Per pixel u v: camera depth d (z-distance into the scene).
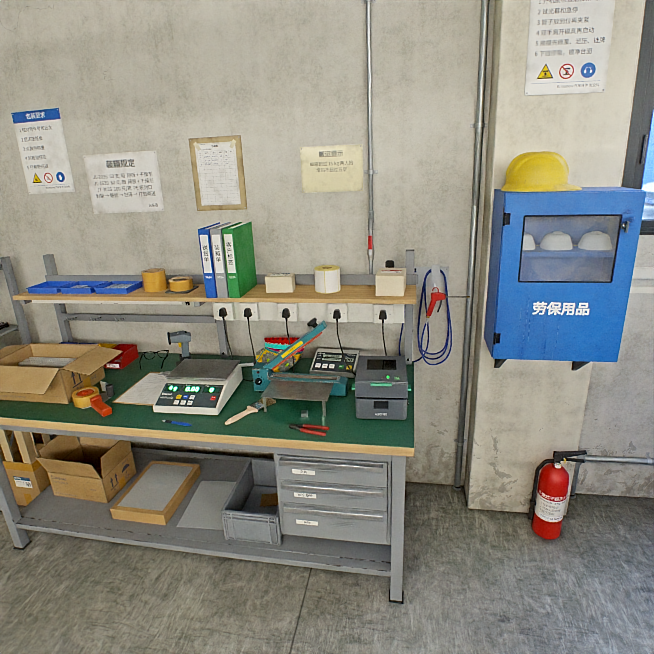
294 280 2.141
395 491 1.728
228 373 2.014
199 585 2.029
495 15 1.801
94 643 1.777
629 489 2.417
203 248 1.997
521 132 1.795
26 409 1.993
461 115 1.982
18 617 1.890
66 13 2.131
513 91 1.753
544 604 1.861
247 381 2.176
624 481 2.407
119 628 1.838
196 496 2.363
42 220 2.519
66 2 2.115
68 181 2.410
